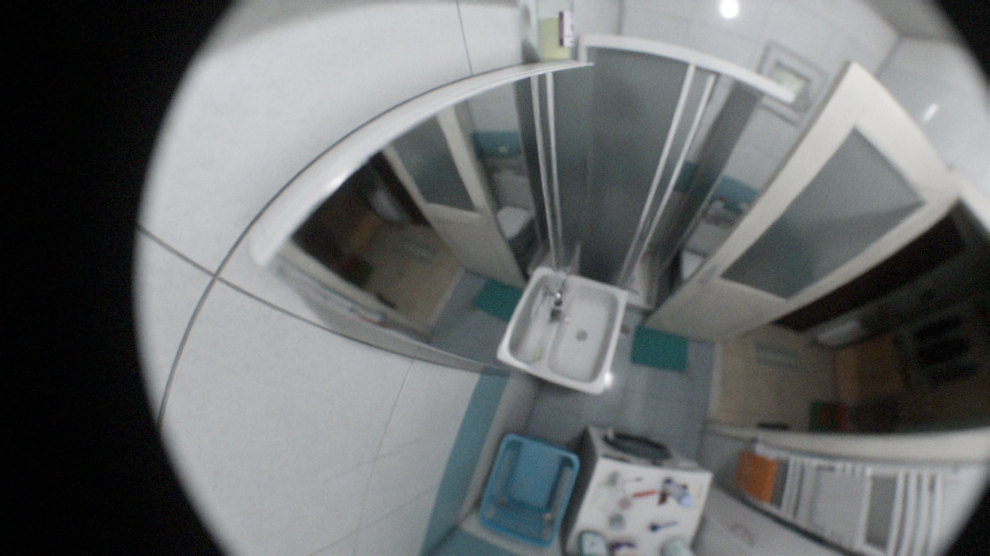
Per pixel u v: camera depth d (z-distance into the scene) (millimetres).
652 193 832
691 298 1205
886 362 832
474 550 345
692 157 1219
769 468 582
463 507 488
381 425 199
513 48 233
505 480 720
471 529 445
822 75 384
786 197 468
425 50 117
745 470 712
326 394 118
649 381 1619
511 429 1006
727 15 400
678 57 356
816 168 343
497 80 144
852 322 1195
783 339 1798
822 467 368
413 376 277
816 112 243
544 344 945
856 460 248
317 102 55
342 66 56
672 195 1566
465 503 505
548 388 1566
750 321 1233
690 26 523
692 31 543
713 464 1060
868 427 779
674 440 1354
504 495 703
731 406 1473
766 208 538
